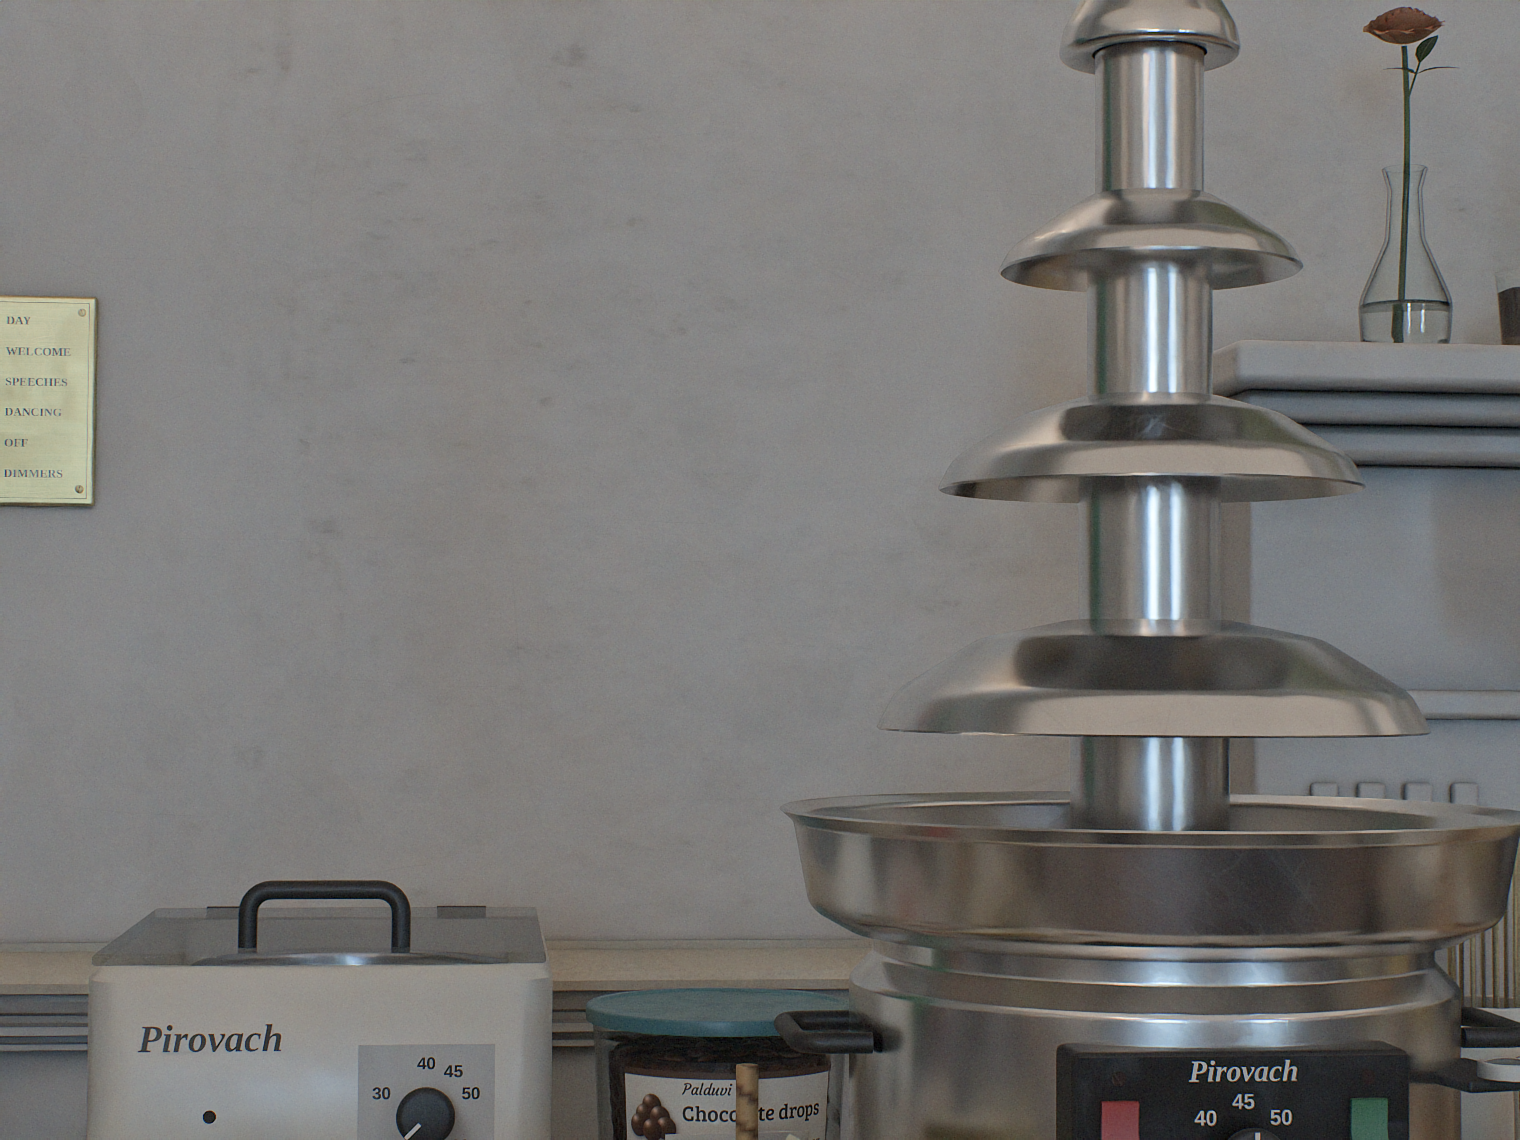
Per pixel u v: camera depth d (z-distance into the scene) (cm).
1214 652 120.1
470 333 189.8
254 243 188.5
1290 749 183.6
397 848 187.8
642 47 191.9
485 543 189.3
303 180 189.0
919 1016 120.1
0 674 185.5
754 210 192.3
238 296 188.2
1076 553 193.8
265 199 188.7
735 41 192.7
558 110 191.1
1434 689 185.8
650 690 190.1
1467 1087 117.0
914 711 124.2
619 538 190.4
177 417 187.5
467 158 190.3
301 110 189.2
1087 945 113.5
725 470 191.3
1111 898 112.5
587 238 191.0
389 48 190.0
